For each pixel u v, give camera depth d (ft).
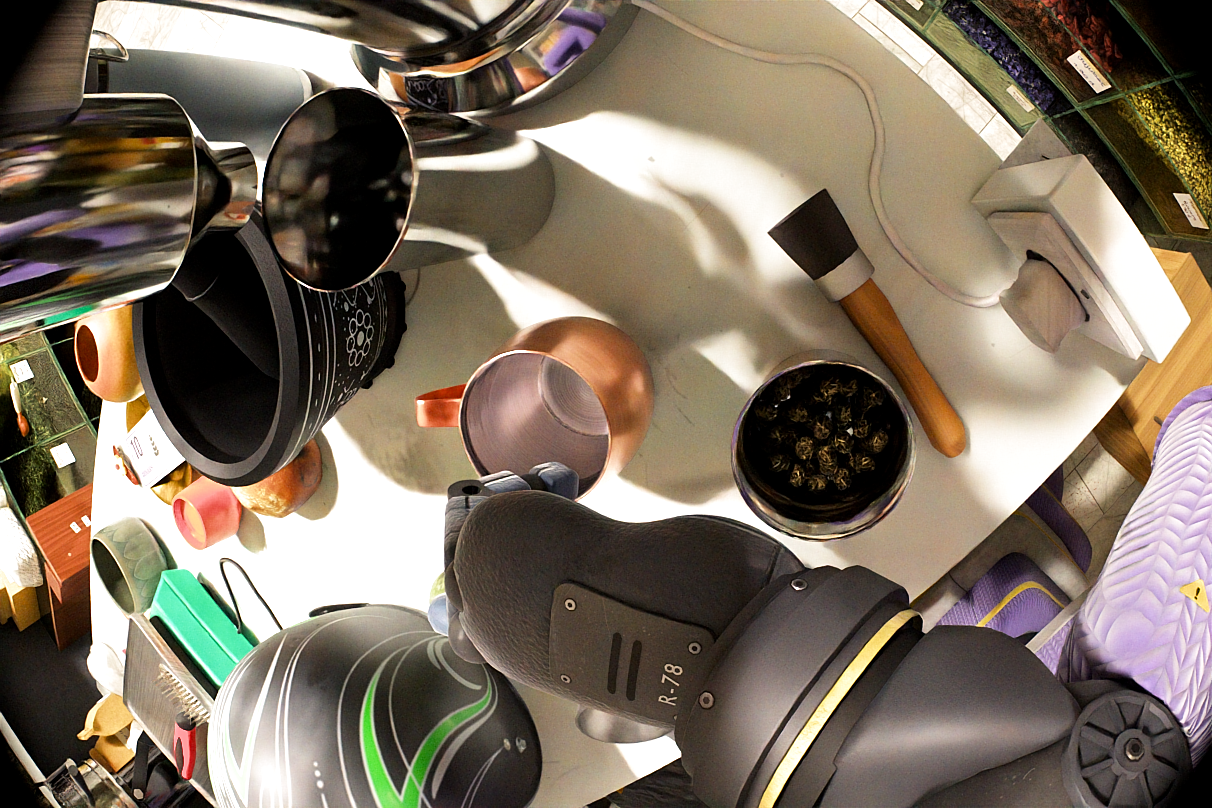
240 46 1.318
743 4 0.998
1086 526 3.856
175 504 1.638
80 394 4.475
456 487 0.691
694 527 0.460
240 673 1.224
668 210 1.171
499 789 1.305
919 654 0.329
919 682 0.306
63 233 0.312
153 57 0.799
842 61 0.983
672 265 1.202
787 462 1.178
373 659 1.317
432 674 1.390
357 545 1.668
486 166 0.923
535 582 0.483
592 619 0.460
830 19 0.960
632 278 1.232
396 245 0.754
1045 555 2.265
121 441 1.985
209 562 1.975
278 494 1.492
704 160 1.122
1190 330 2.138
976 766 0.259
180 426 1.135
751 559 0.434
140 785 1.967
